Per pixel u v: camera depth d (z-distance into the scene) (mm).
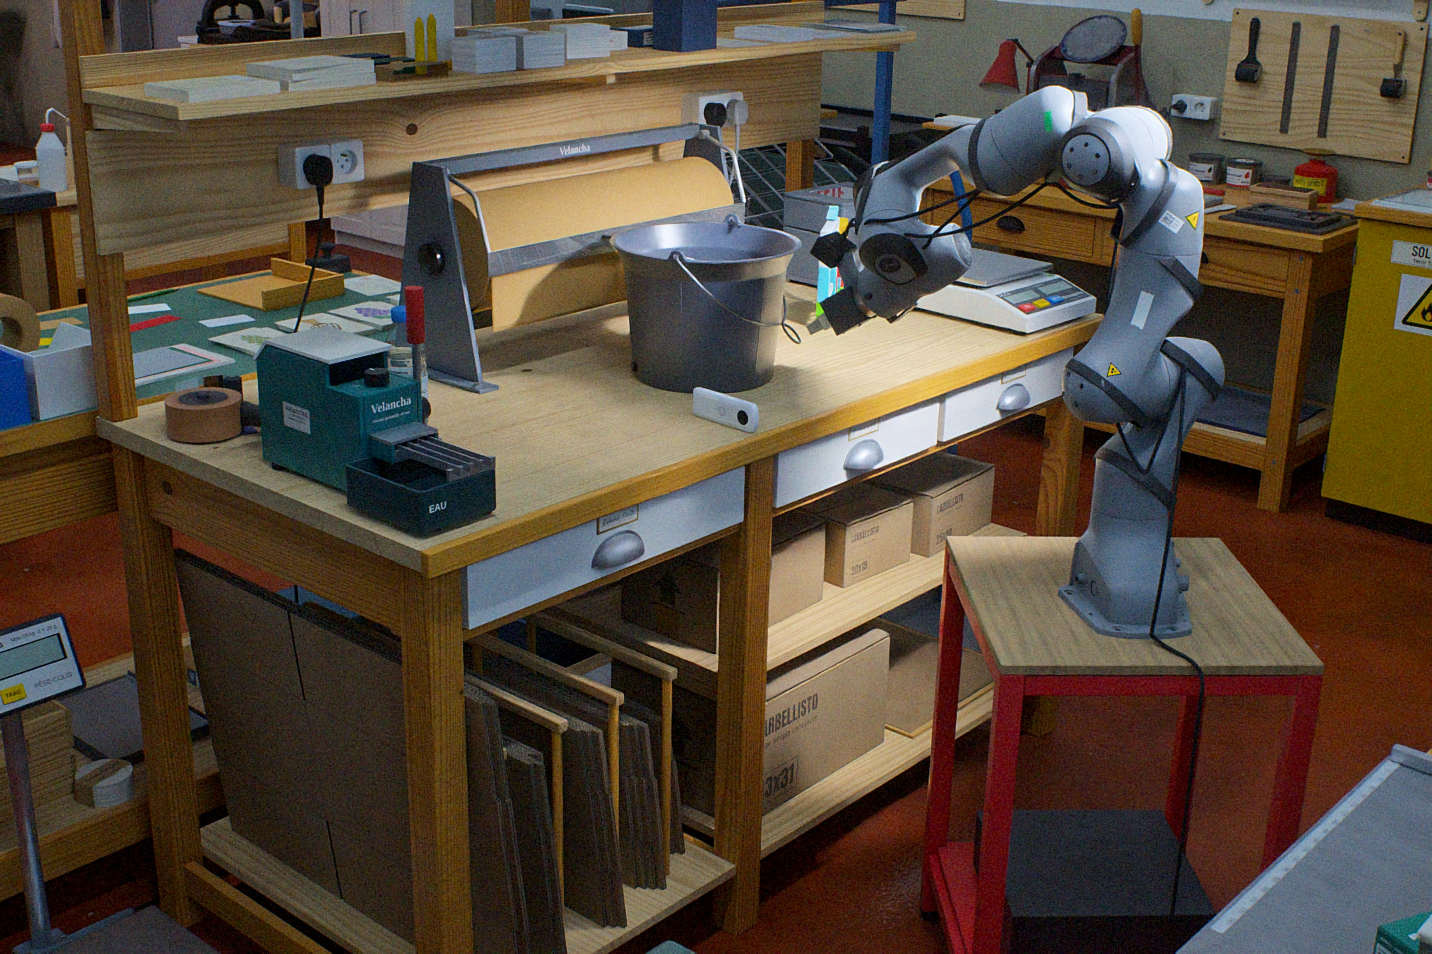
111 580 4304
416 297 2321
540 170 3137
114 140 2494
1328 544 4705
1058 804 3374
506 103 3038
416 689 2272
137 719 3236
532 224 2852
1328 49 5107
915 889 3085
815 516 3248
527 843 2531
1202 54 5393
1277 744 3621
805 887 3084
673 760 2833
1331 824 1474
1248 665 2357
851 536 3215
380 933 2687
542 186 2933
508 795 2350
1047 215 5195
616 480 2423
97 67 2447
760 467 2672
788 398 2806
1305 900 1365
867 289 2705
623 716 2707
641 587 3037
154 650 2743
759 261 2737
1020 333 3212
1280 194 5020
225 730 2834
